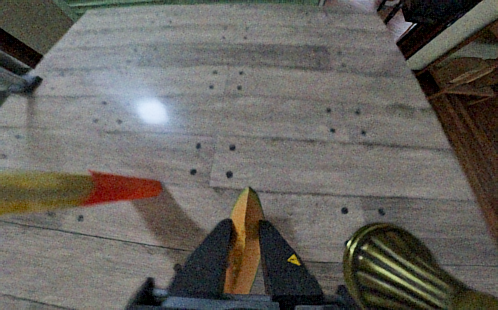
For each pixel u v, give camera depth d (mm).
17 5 686
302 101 241
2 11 643
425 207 175
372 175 193
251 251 137
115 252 166
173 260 163
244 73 269
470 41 945
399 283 117
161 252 166
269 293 75
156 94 257
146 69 283
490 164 1003
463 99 1238
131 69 285
